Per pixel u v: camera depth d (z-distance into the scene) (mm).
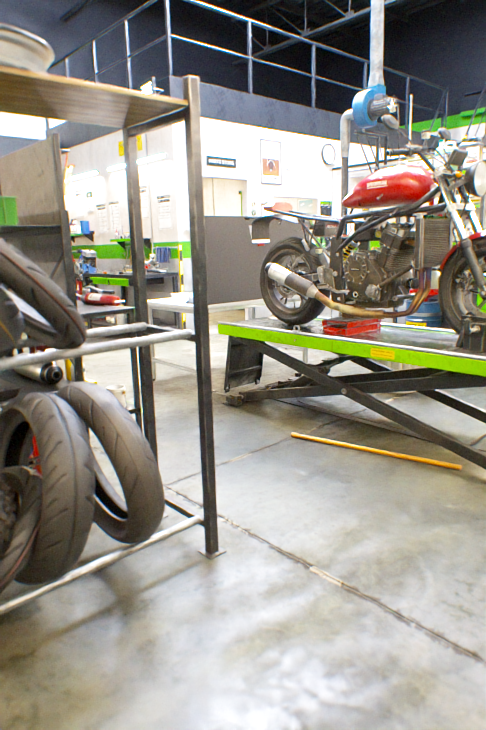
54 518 1520
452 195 2847
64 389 1857
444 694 1404
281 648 1583
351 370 4971
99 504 2052
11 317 1421
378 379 3631
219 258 4158
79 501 1553
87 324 7591
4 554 1497
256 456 3025
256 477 2753
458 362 2631
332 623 1681
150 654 1574
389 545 2102
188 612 1751
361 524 2265
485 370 2537
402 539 2142
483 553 2029
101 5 9230
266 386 4257
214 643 1611
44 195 2369
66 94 1562
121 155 7286
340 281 3319
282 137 7594
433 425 3441
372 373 3659
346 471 2792
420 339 3155
